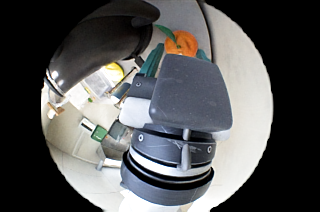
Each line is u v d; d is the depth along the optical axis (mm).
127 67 233
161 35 119
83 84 570
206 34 80
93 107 1488
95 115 1542
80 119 1165
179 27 91
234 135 55
